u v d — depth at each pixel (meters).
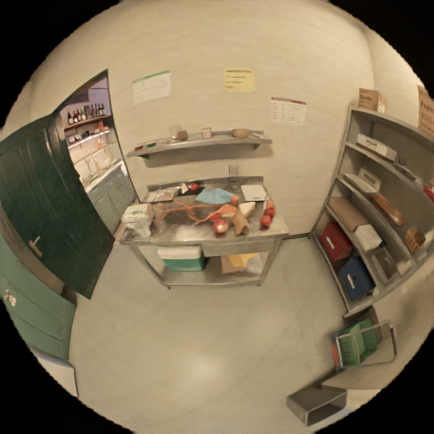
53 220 0.736
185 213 0.916
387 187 0.757
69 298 0.949
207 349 0.860
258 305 1.176
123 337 0.826
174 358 0.764
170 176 1.141
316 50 0.410
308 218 1.565
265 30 0.365
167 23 0.272
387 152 0.523
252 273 1.259
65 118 0.913
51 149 0.597
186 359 0.769
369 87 0.472
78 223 1.112
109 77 0.490
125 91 0.620
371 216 1.013
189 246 1.124
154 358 0.729
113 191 1.935
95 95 1.372
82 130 1.405
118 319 0.970
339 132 0.883
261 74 0.644
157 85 0.649
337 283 1.199
